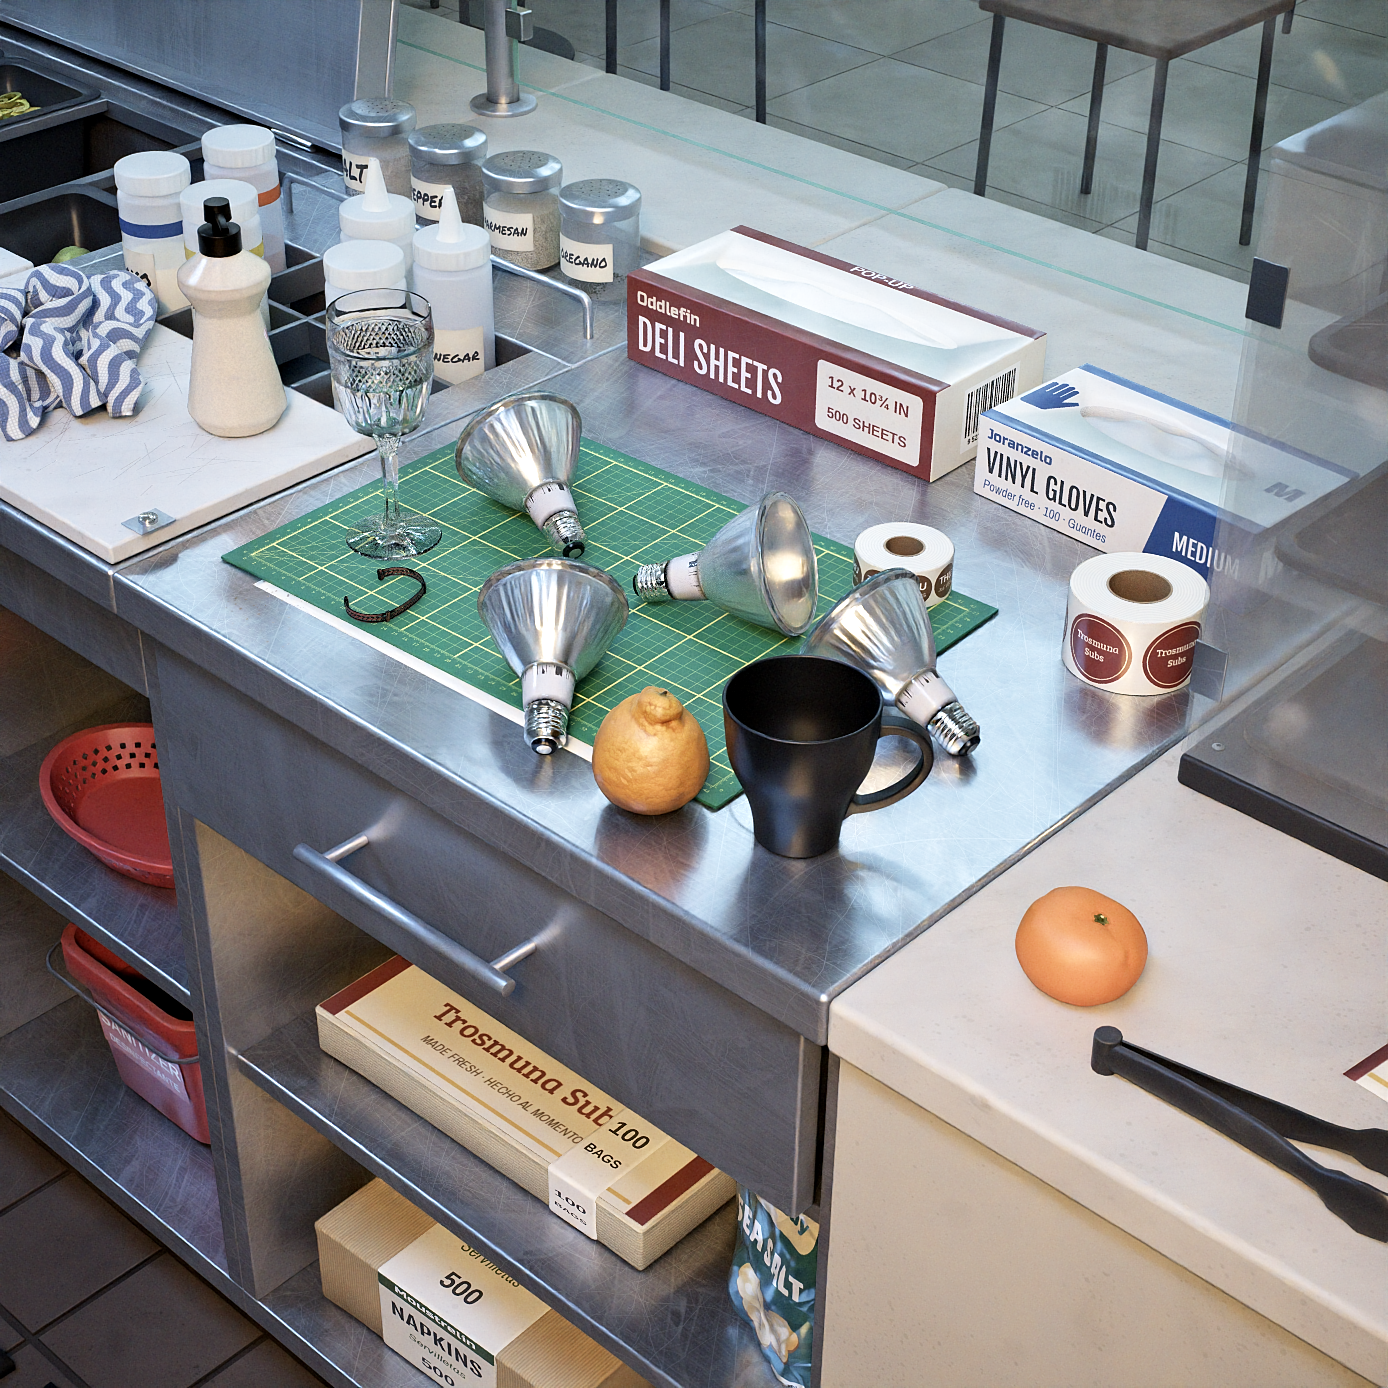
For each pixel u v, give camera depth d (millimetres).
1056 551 1688
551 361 1935
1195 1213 1156
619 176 2233
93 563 1662
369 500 1732
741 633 1586
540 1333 1923
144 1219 2166
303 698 1535
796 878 1371
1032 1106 1216
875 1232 1357
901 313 1842
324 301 2129
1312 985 1298
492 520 1709
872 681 1368
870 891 1362
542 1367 1894
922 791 1444
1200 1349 1204
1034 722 1508
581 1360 1901
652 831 1407
